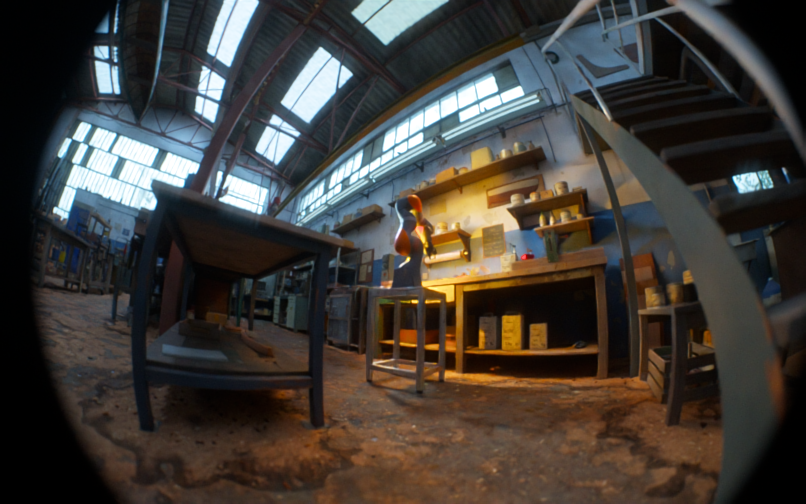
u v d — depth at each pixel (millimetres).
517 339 1755
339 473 452
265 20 2886
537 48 2874
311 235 846
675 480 156
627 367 1279
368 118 5867
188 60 3007
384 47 3951
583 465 407
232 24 2679
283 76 4515
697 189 1278
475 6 2789
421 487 428
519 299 2432
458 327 1955
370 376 1531
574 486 329
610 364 1458
